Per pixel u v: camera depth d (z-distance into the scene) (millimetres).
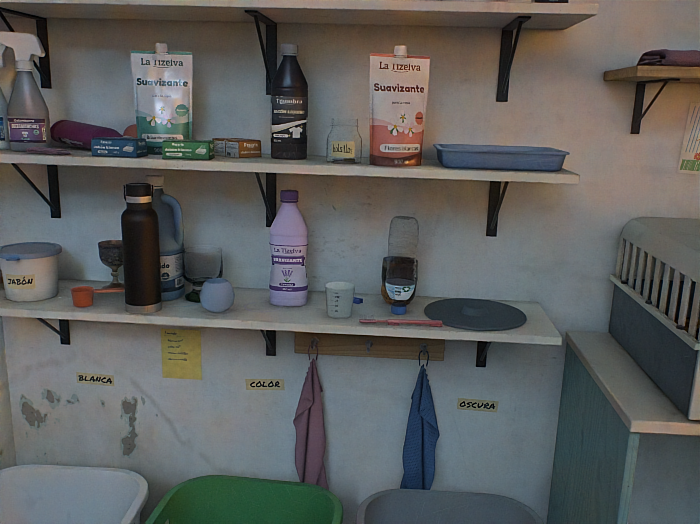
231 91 1519
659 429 1120
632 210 1515
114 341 1683
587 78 1456
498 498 1562
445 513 1580
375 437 1692
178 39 1501
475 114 1491
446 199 1540
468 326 1366
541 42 1446
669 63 1258
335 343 1622
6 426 1732
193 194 1581
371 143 1318
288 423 1701
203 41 1498
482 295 1586
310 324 1371
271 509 1608
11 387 1735
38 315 1410
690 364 1113
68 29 1513
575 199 1518
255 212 1580
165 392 1706
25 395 1737
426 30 1458
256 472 1740
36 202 1614
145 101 1412
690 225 1380
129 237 1365
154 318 1392
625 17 1422
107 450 1757
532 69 1460
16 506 1636
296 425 1650
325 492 1565
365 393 1666
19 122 1382
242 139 1429
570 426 1508
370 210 1559
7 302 1453
